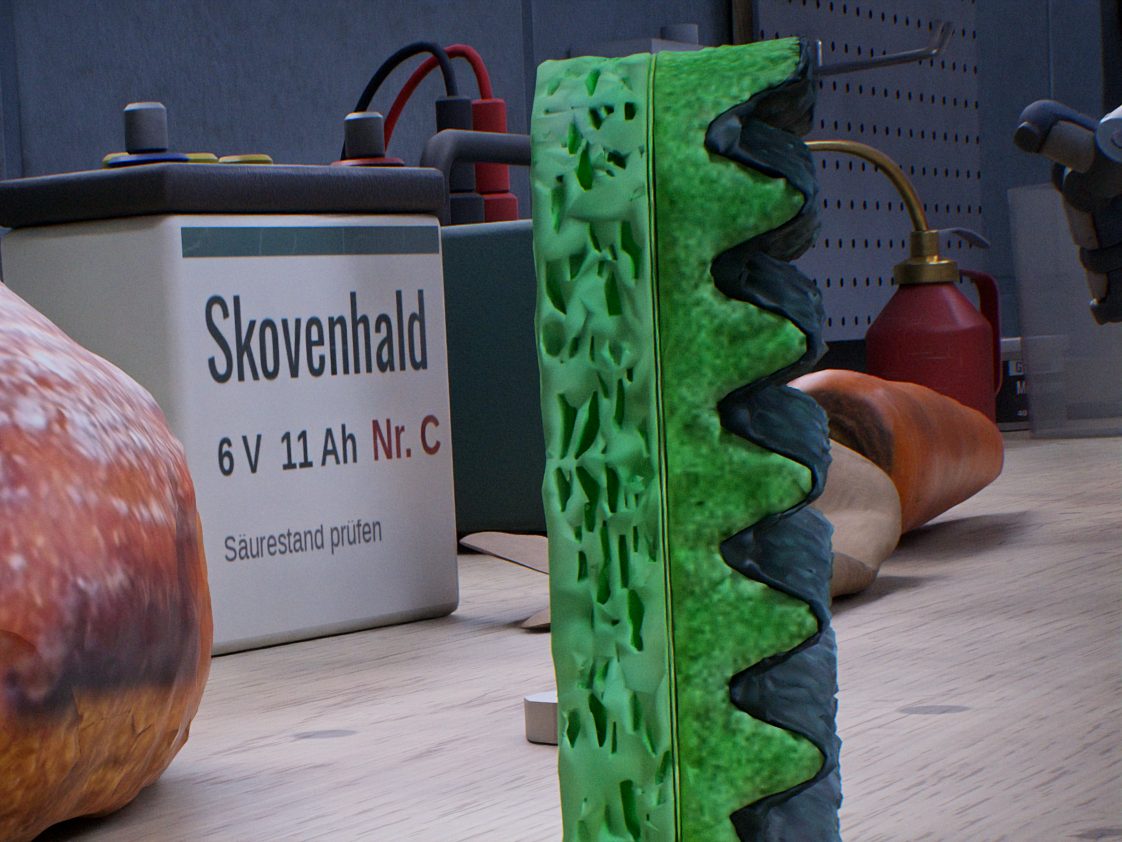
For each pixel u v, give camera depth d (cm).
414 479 85.4
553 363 33.8
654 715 34.1
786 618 33.6
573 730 34.4
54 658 45.9
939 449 100.8
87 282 78.9
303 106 147.6
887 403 97.4
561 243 33.6
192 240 77.7
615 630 34.0
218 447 78.7
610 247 33.6
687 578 33.8
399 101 132.1
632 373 33.7
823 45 201.3
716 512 33.7
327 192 81.8
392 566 84.7
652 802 34.1
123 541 47.9
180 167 77.2
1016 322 246.8
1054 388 204.0
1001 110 242.7
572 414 34.0
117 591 47.2
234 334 79.1
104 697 47.0
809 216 33.4
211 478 78.5
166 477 50.9
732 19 193.4
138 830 50.2
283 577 80.9
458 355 111.6
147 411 53.5
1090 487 132.5
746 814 34.0
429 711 64.4
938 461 100.5
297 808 51.6
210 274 78.3
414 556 85.5
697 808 34.1
